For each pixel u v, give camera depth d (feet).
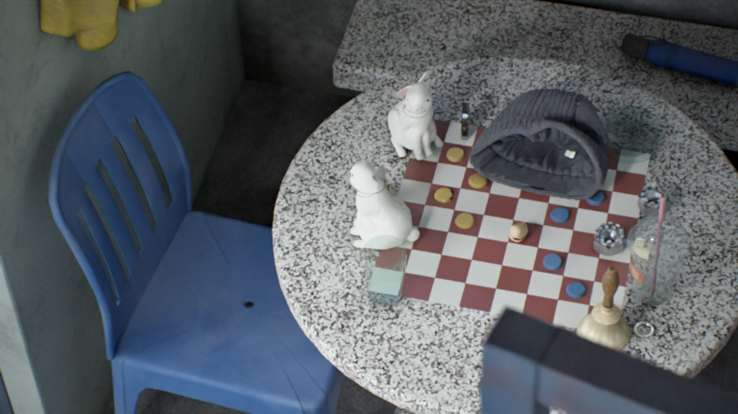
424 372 8.250
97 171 9.209
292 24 12.485
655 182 9.075
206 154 12.324
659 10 11.528
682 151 9.227
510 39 11.256
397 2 11.525
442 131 9.357
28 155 8.921
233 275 9.922
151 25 10.566
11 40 8.435
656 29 11.300
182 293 9.836
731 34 11.255
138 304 9.782
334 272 8.687
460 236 8.837
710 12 11.430
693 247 8.762
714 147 9.243
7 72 8.455
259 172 12.404
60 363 9.979
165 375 9.480
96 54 9.677
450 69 9.693
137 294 9.750
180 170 9.923
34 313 9.411
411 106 8.900
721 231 8.833
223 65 12.363
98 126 9.201
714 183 9.063
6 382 9.727
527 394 3.264
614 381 3.151
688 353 8.303
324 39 12.521
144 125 9.536
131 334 9.634
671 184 9.063
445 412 8.116
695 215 8.911
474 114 9.444
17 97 8.637
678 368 8.242
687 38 11.236
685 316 8.458
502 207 8.970
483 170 9.074
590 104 9.036
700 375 11.107
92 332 10.463
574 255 8.737
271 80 13.008
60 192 8.815
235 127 12.721
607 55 11.137
